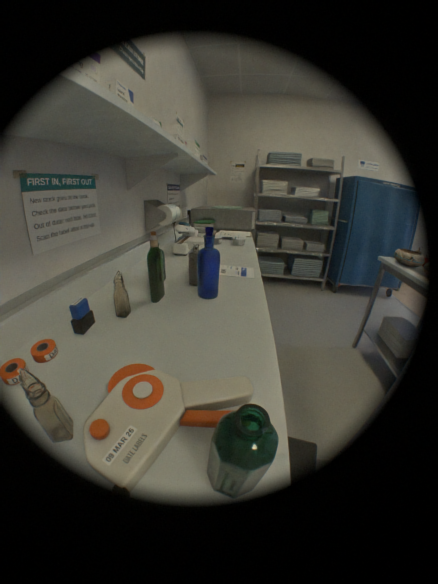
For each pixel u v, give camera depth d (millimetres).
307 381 1286
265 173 2704
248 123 2513
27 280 451
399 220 1927
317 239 2836
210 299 655
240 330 501
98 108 314
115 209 818
